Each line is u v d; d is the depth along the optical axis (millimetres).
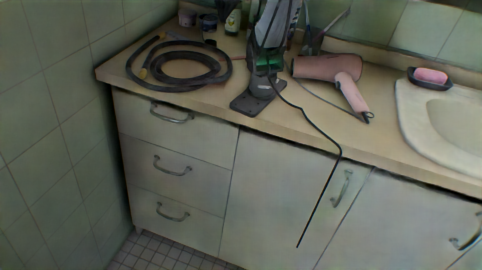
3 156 640
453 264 853
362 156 698
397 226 838
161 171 1034
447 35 936
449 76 986
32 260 820
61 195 852
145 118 909
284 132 729
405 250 881
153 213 1209
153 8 1008
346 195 832
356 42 1028
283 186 889
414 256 884
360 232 898
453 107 901
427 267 893
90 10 748
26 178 716
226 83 832
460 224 767
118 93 885
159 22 1070
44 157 750
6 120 621
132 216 1276
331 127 739
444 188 722
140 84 766
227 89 810
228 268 1319
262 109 758
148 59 848
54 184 812
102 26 805
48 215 826
